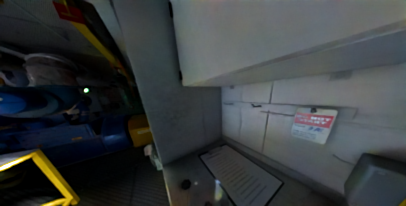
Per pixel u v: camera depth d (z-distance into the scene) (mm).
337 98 226
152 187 936
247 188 311
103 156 1478
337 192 259
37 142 1079
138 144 1735
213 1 161
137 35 291
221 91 564
